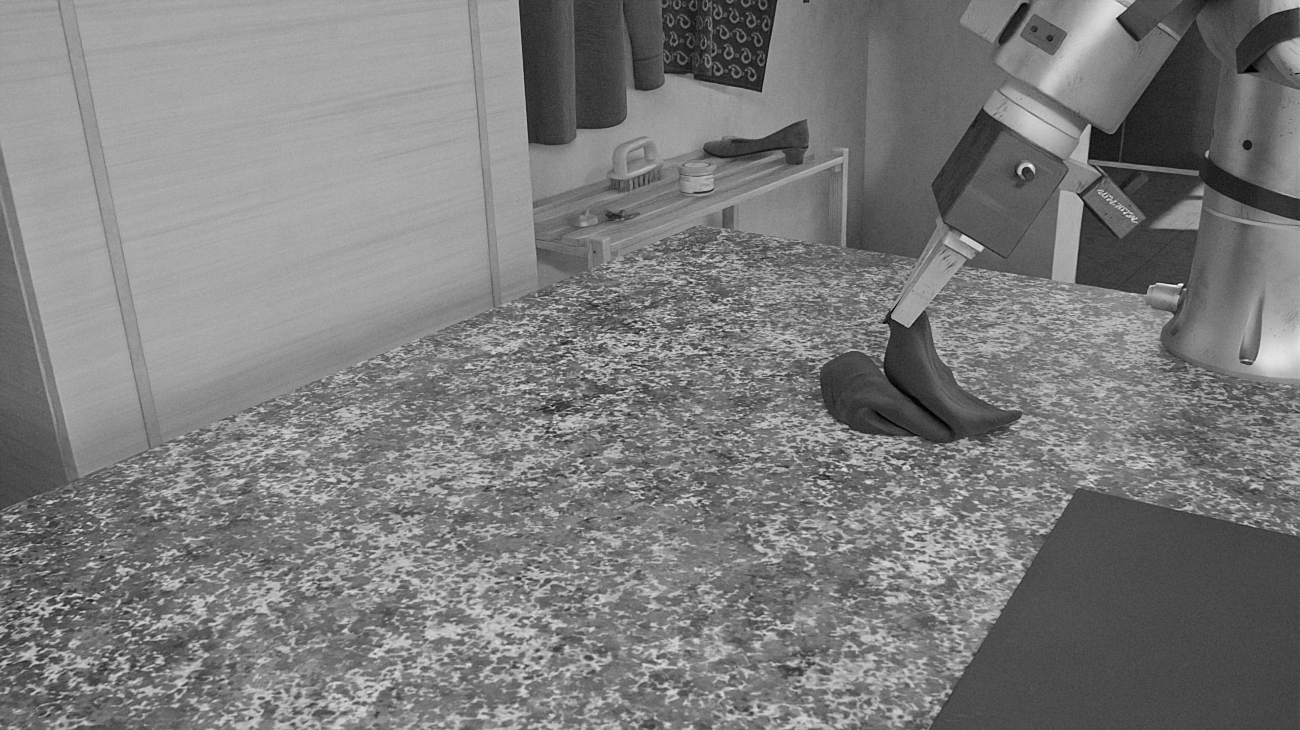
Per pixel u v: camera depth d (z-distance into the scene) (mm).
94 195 975
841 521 732
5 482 1118
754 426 866
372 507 767
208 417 1108
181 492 795
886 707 564
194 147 1041
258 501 779
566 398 925
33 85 917
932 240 856
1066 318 1060
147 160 1007
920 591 656
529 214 1412
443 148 1280
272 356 1153
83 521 760
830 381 880
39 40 914
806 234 2992
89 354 1000
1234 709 550
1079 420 858
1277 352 910
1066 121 771
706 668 597
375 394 944
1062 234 2959
